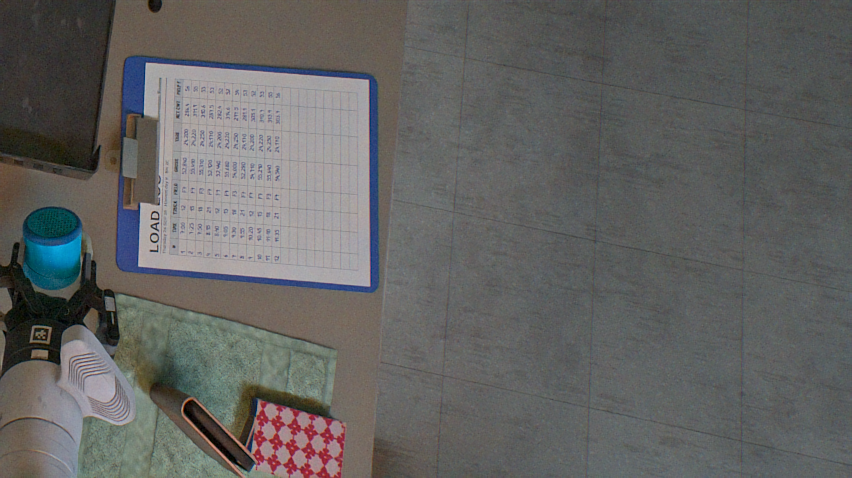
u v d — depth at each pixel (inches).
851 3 66.56
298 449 32.43
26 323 25.56
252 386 33.82
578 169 64.67
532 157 64.84
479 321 62.91
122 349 34.08
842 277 63.28
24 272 30.56
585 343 62.62
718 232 63.85
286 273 34.52
